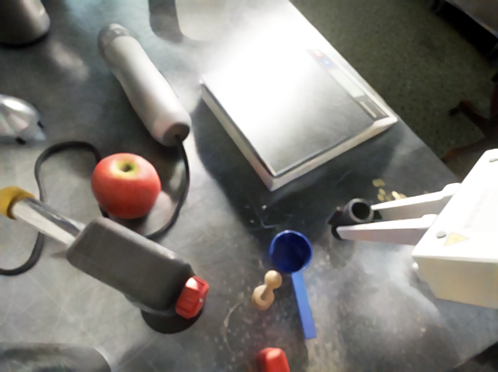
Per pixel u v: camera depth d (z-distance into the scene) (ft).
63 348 0.724
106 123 1.299
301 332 0.971
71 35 1.540
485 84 6.006
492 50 6.337
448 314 1.034
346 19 6.665
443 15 7.039
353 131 1.214
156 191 1.026
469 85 5.954
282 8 1.793
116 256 0.552
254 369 0.913
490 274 0.481
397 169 1.306
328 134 1.197
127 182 0.937
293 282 0.967
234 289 1.018
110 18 1.626
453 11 7.152
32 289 0.969
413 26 6.740
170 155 1.249
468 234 0.544
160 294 0.527
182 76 1.466
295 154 1.138
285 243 1.103
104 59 1.329
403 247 1.137
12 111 1.154
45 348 0.654
